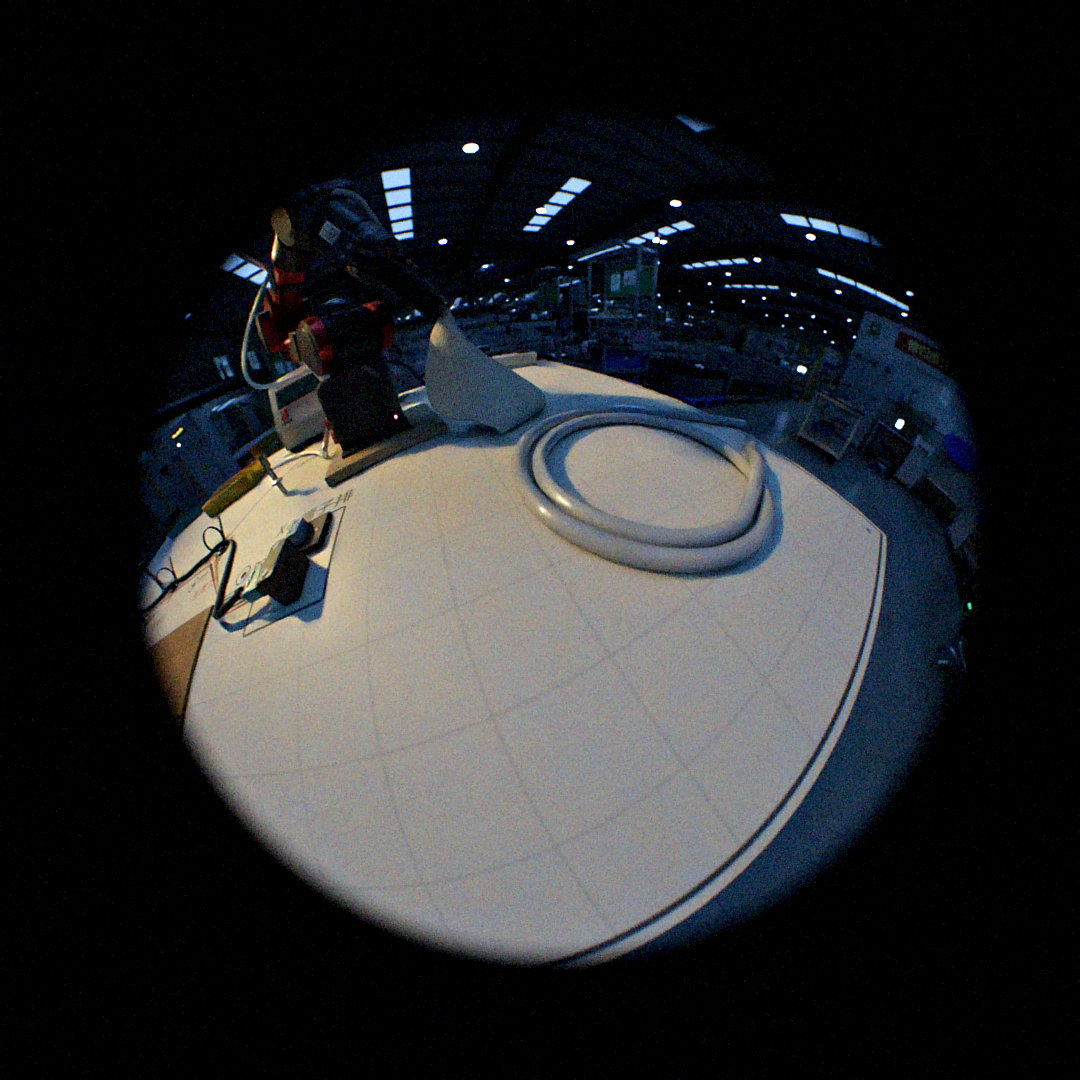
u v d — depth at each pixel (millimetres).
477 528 135
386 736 60
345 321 133
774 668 71
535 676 81
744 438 212
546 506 127
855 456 2327
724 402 3105
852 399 2232
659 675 78
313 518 153
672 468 173
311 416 294
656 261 1742
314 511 160
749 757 51
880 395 1708
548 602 102
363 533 136
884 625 657
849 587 89
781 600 92
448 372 192
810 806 293
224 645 66
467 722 68
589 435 213
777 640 79
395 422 231
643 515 137
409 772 53
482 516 141
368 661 80
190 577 98
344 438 199
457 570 115
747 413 2952
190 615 70
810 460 1987
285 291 113
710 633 87
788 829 269
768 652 76
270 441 1852
